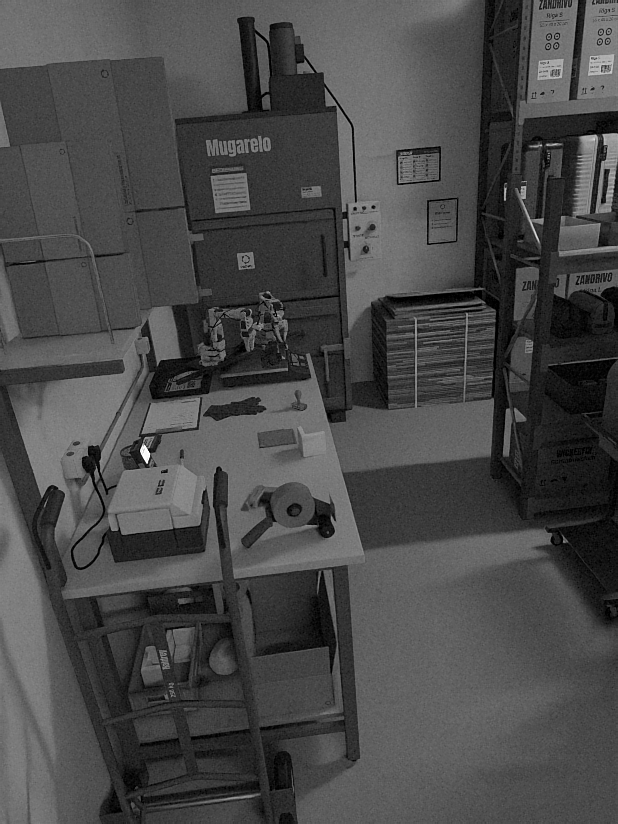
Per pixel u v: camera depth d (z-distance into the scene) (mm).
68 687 1531
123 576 1471
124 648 2033
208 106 3880
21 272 1340
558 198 2297
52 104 1408
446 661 2193
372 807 1735
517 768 1806
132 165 1461
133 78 1406
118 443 2165
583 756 1825
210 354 2577
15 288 1349
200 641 2094
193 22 3682
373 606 2480
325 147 3382
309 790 1795
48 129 1423
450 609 2430
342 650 1659
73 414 1784
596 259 2416
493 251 4450
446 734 1927
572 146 3757
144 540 1494
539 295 2482
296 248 3613
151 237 1513
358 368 4743
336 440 3885
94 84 1403
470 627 2334
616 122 3845
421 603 2474
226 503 1256
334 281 3718
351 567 2717
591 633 2259
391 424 4038
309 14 3720
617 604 2293
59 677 1483
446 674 2140
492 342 4105
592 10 3328
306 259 3646
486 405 4196
